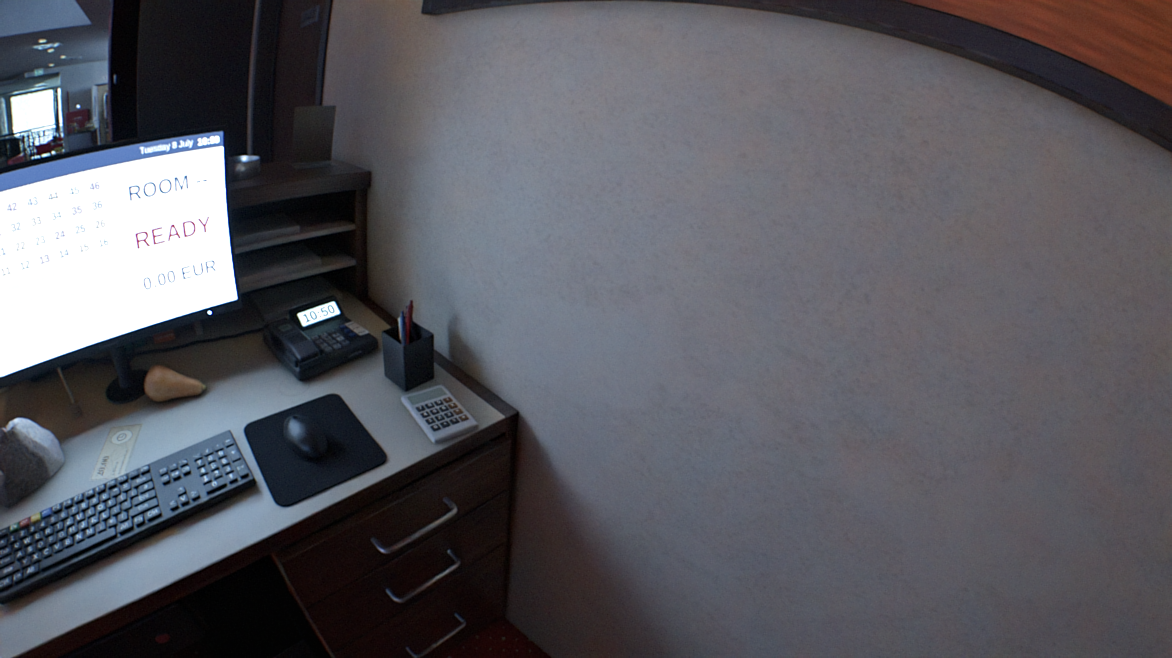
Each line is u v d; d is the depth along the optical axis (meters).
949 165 0.326
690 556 0.657
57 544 0.288
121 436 0.493
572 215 0.614
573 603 0.905
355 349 0.827
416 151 0.798
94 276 0.433
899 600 0.457
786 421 0.506
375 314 1.011
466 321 0.833
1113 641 0.261
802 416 0.492
